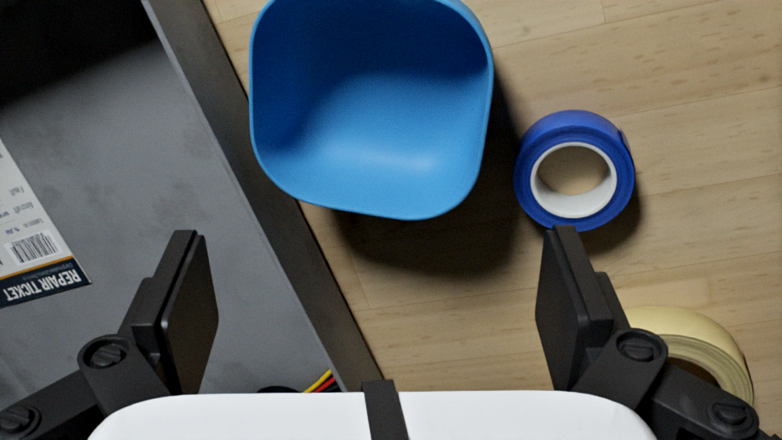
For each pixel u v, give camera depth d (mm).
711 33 283
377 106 323
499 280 365
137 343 144
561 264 162
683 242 334
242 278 392
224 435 109
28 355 466
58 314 438
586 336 146
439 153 324
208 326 178
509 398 118
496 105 318
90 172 375
